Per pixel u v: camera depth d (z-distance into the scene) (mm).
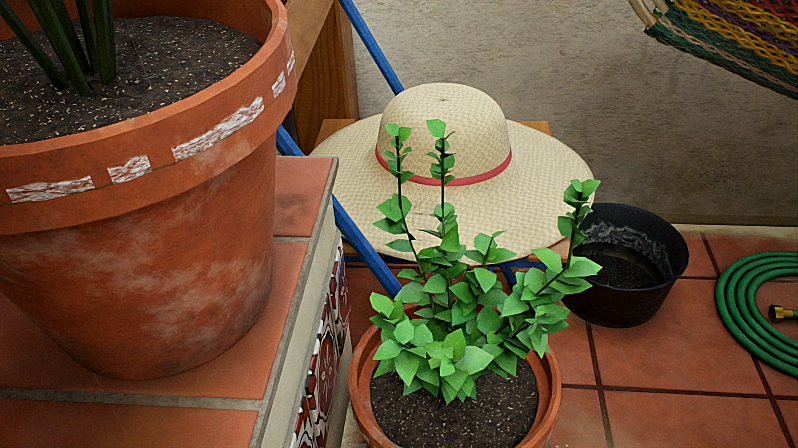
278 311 456
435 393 527
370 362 650
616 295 1195
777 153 1374
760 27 708
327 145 1010
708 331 1264
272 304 462
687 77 1282
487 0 1218
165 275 345
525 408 606
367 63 1322
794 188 1426
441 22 1253
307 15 804
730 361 1207
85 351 388
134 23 419
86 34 357
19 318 461
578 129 1378
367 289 1386
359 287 1391
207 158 299
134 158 275
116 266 325
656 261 1349
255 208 376
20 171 261
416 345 533
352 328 1303
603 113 1348
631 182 1453
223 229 354
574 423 1119
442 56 1298
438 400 616
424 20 1253
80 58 362
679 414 1125
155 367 403
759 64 763
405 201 581
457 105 849
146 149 277
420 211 848
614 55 1266
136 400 406
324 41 1122
